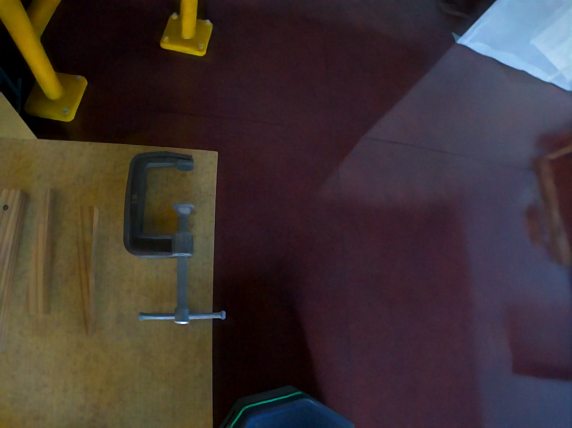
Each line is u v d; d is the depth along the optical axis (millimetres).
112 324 358
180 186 426
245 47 1640
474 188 1811
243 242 1354
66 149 397
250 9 1732
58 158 391
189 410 354
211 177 441
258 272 1336
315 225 1462
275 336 1282
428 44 2093
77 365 334
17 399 305
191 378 366
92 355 342
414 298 1497
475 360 1499
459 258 1637
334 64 1772
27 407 306
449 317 1523
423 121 1840
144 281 382
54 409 314
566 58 2509
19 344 321
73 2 1450
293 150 1538
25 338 325
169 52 1512
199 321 387
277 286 1341
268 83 1610
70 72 1346
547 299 1761
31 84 1280
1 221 332
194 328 383
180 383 361
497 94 2174
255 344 1253
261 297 1311
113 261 378
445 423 1364
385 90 1823
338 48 1820
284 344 1282
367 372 1338
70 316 347
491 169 1907
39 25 974
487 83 2175
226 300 1271
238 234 1357
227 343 1226
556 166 2165
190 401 358
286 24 1768
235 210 1382
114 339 354
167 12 1579
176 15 1526
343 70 1777
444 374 1432
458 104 1989
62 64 1346
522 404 1508
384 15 2050
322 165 1558
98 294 363
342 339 1351
